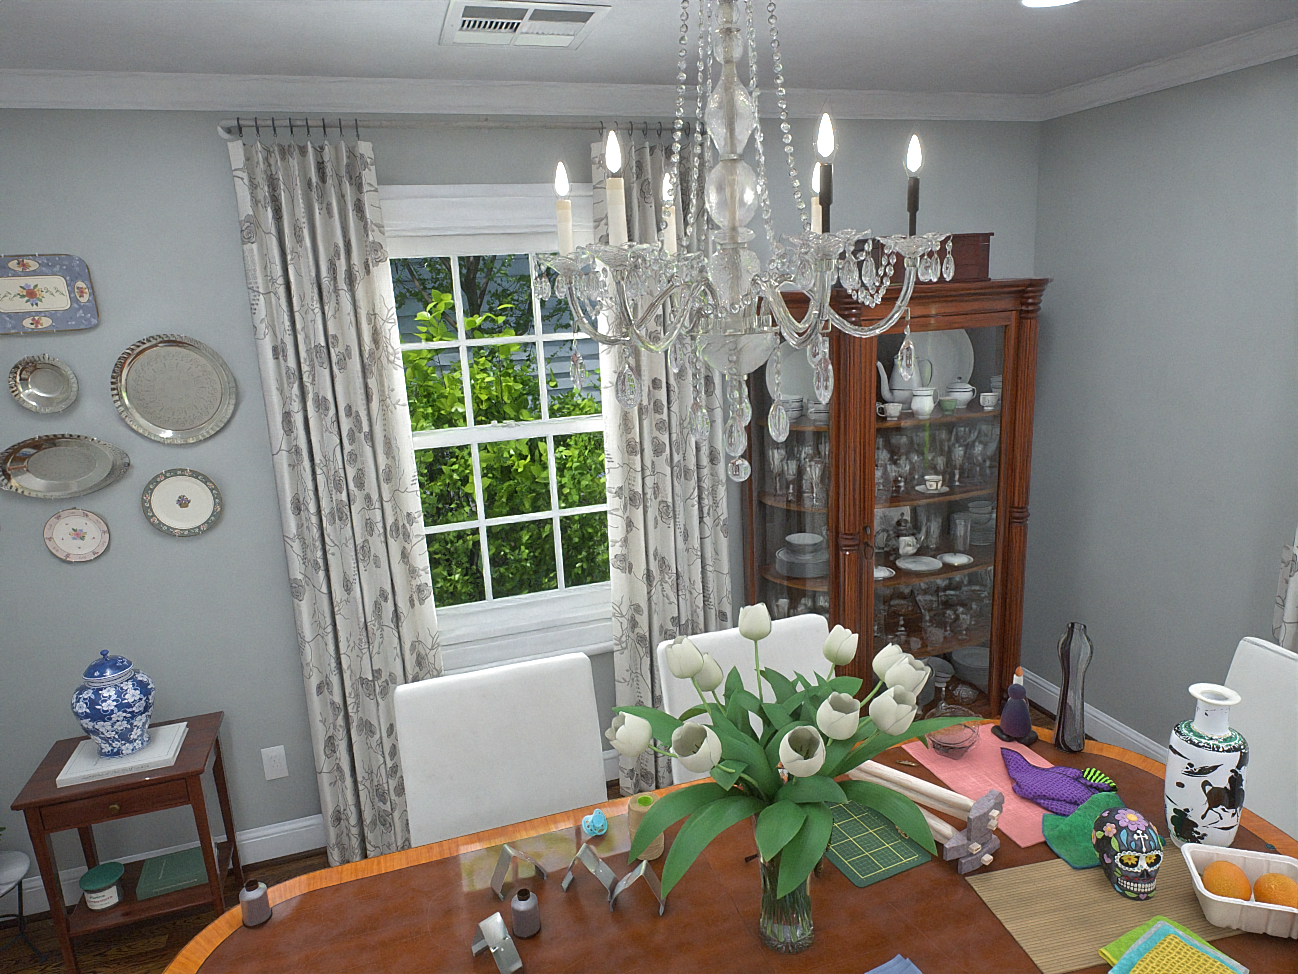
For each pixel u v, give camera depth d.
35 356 2.307
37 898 2.626
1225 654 2.750
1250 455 2.592
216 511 2.556
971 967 1.343
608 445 2.808
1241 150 2.509
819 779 1.232
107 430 2.441
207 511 2.553
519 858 1.654
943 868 1.568
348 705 2.662
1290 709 1.822
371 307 2.508
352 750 2.767
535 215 2.679
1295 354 2.430
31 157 2.255
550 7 1.862
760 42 2.244
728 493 3.119
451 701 1.925
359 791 2.729
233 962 1.428
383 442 2.554
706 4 1.913
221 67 2.228
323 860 2.843
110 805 2.292
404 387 2.576
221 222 2.425
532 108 2.620
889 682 1.285
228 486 2.573
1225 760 1.491
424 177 2.571
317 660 2.633
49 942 2.534
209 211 2.410
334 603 2.589
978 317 2.776
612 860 1.635
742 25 2.085
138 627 2.574
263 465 2.593
